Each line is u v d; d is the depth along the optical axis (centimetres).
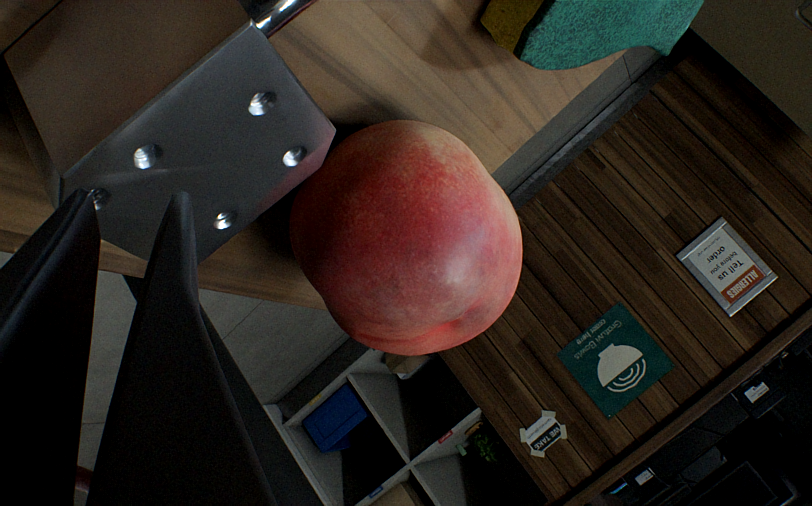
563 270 225.1
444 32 25.1
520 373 226.2
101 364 172.5
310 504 54.8
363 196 23.3
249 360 223.2
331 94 24.2
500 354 230.0
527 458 221.2
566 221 226.9
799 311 194.1
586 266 222.3
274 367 239.6
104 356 170.5
